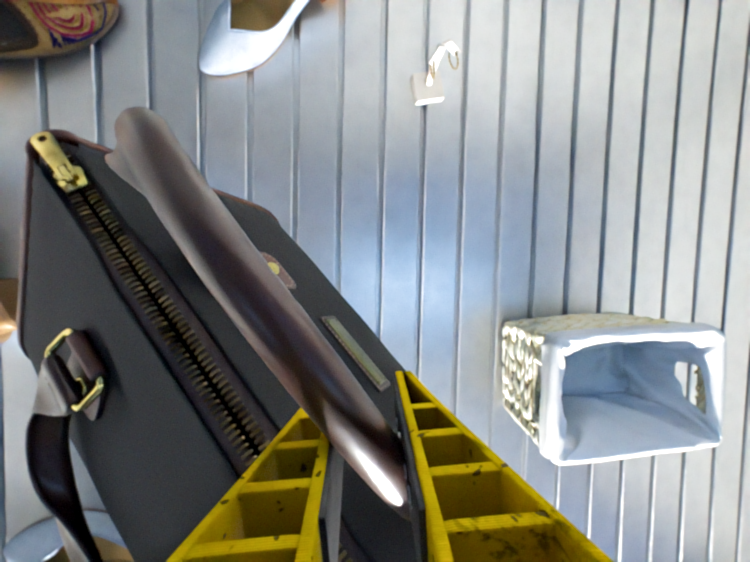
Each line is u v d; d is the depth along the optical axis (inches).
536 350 18.58
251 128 19.74
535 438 18.79
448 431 2.76
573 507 24.01
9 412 18.40
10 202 17.79
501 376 22.56
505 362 22.03
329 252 20.39
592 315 22.20
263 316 2.29
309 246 20.19
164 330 5.06
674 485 25.16
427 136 20.83
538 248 22.39
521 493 2.12
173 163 2.56
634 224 23.73
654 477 24.91
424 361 21.70
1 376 18.65
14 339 18.21
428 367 21.76
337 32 19.69
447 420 2.97
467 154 21.28
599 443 18.01
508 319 21.91
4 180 17.69
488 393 23.01
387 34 20.14
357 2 19.73
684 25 23.19
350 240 20.53
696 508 25.56
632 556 24.98
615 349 22.60
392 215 20.81
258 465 2.49
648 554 25.39
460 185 21.82
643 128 23.16
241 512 2.28
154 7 18.21
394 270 21.04
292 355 2.32
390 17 20.06
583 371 22.88
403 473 2.89
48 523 18.44
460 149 21.68
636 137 22.95
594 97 22.32
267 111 19.37
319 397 2.38
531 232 22.76
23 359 18.33
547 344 17.23
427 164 20.94
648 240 23.59
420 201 21.50
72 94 17.90
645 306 23.88
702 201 24.19
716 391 18.43
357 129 20.18
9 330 16.83
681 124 23.40
